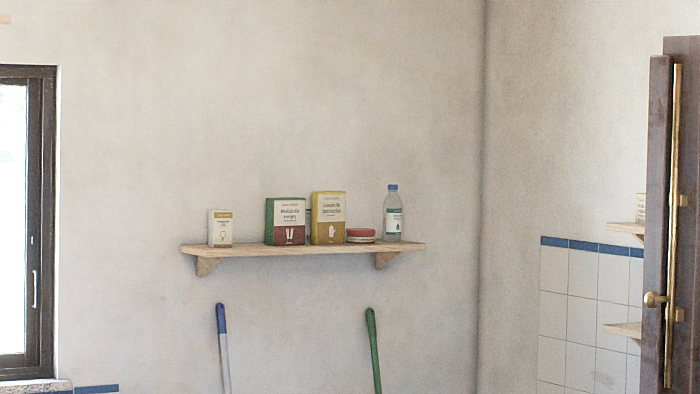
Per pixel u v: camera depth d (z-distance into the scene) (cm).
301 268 534.7
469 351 571.7
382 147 548.1
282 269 531.0
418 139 555.3
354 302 546.0
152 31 502.3
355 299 546.2
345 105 539.6
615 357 508.9
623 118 505.0
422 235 558.5
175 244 510.7
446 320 565.8
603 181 513.6
